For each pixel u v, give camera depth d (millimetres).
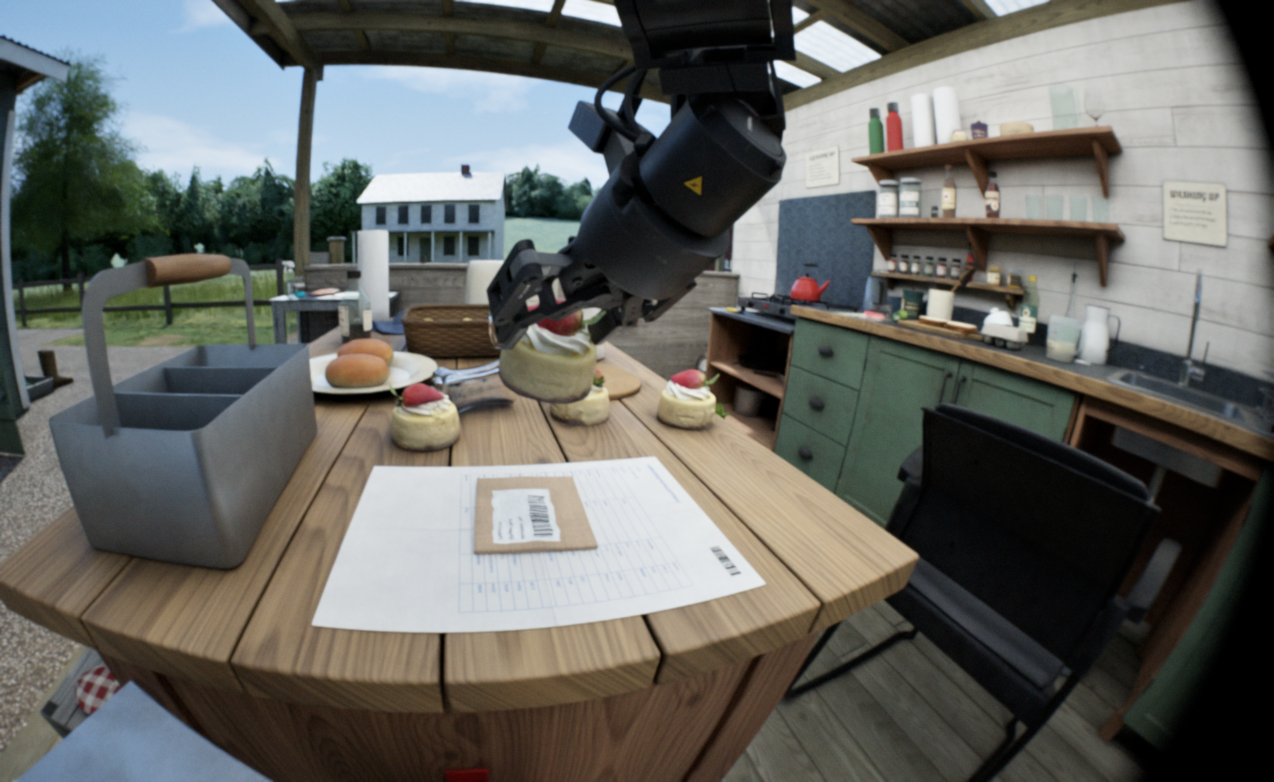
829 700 690
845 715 628
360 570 253
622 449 461
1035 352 791
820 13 1531
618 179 203
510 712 250
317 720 231
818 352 1642
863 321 1359
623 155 234
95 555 194
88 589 162
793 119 2354
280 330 2352
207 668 155
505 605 233
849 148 1919
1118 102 415
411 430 439
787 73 2325
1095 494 221
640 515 332
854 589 213
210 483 215
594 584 252
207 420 283
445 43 2596
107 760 75
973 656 354
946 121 1135
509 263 246
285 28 1902
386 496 350
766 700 292
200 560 218
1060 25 540
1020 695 231
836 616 215
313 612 208
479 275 1148
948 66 1153
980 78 1007
